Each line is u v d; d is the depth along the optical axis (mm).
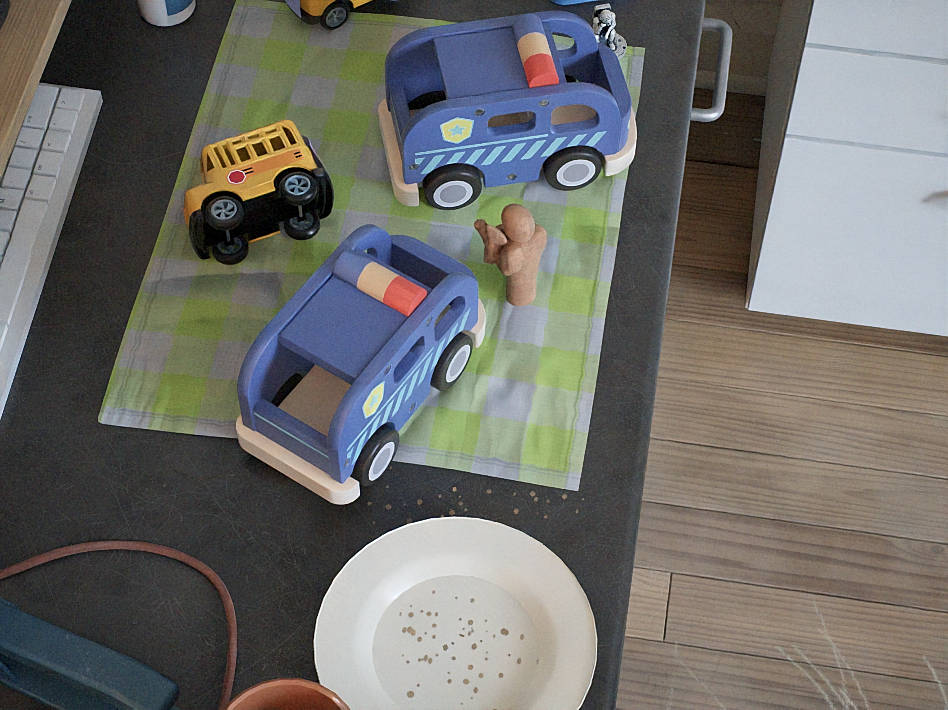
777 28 2288
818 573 2002
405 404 1195
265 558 1172
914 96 1820
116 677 1058
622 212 1332
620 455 1216
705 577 2002
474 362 1255
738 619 1970
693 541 2024
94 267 1303
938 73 1790
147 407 1235
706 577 2001
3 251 1291
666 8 1449
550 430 1225
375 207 1333
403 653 1129
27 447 1218
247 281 1295
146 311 1280
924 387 2139
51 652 1075
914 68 1789
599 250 1311
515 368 1253
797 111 1863
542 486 1202
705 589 1991
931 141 1866
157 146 1367
